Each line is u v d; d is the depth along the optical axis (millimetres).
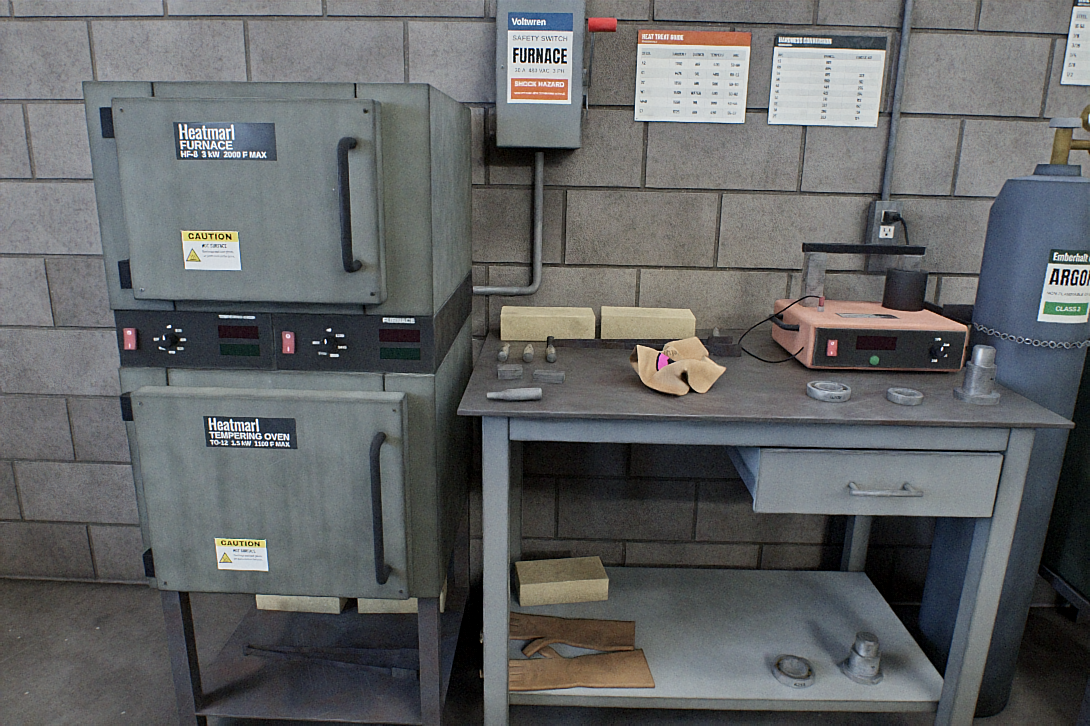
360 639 1830
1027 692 1821
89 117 1229
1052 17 1761
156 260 1235
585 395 1369
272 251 1228
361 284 1240
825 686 1570
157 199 1209
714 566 2165
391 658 1763
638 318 1776
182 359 1348
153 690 1776
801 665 1614
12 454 2114
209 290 1247
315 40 1808
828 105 1823
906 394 1389
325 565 1380
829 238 1912
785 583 1963
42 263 1965
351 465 1326
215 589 1399
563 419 1322
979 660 1440
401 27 1797
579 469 2092
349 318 1322
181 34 1809
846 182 1874
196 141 1183
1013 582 1634
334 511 1351
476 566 2179
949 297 1945
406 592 1393
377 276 1236
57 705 1713
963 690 1458
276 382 1346
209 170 1195
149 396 1299
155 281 1245
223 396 1298
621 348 1686
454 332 1589
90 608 2093
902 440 1322
